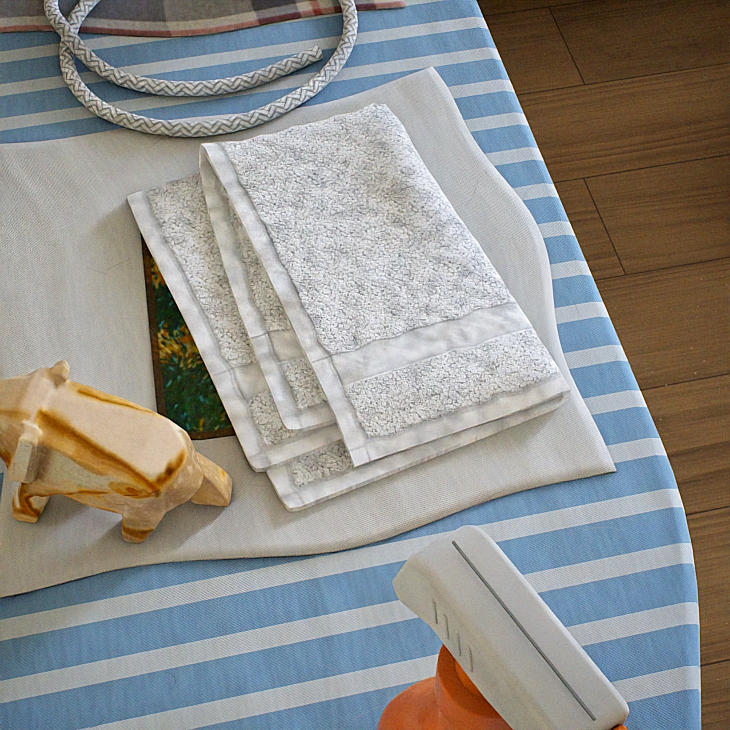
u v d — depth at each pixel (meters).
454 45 0.855
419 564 0.397
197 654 0.612
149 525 0.628
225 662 0.610
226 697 0.601
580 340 0.719
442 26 0.865
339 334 0.697
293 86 0.831
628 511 0.658
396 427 0.670
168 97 0.824
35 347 0.711
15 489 0.652
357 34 0.860
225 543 0.643
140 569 0.637
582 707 0.365
